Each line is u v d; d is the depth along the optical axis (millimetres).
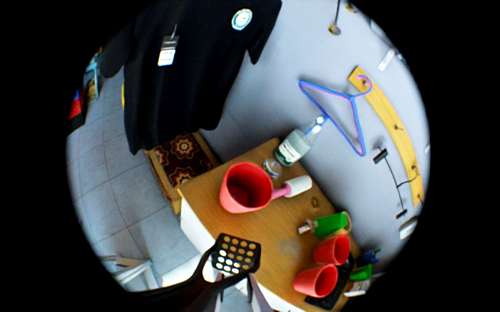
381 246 328
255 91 587
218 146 927
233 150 835
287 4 291
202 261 94
